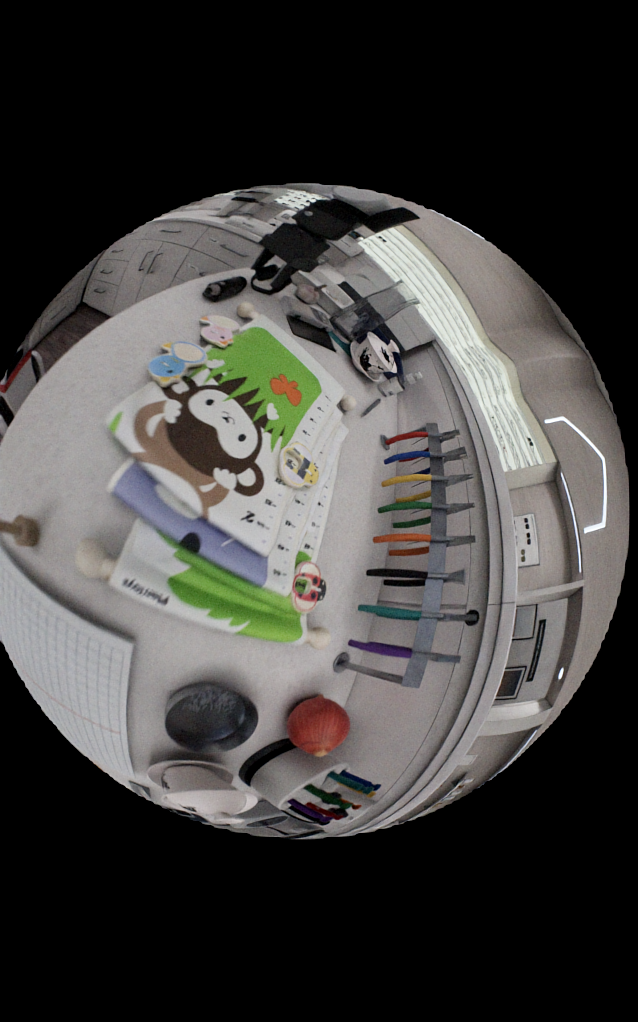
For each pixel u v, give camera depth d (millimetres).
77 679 55
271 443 212
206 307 178
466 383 345
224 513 160
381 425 416
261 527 176
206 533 151
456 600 229
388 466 402
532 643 1272
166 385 136
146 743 71
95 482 110
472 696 129
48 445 76
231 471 177
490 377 1654
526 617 1564
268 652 185
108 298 383
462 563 247
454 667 178
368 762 148
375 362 349
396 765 121
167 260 309
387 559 348
